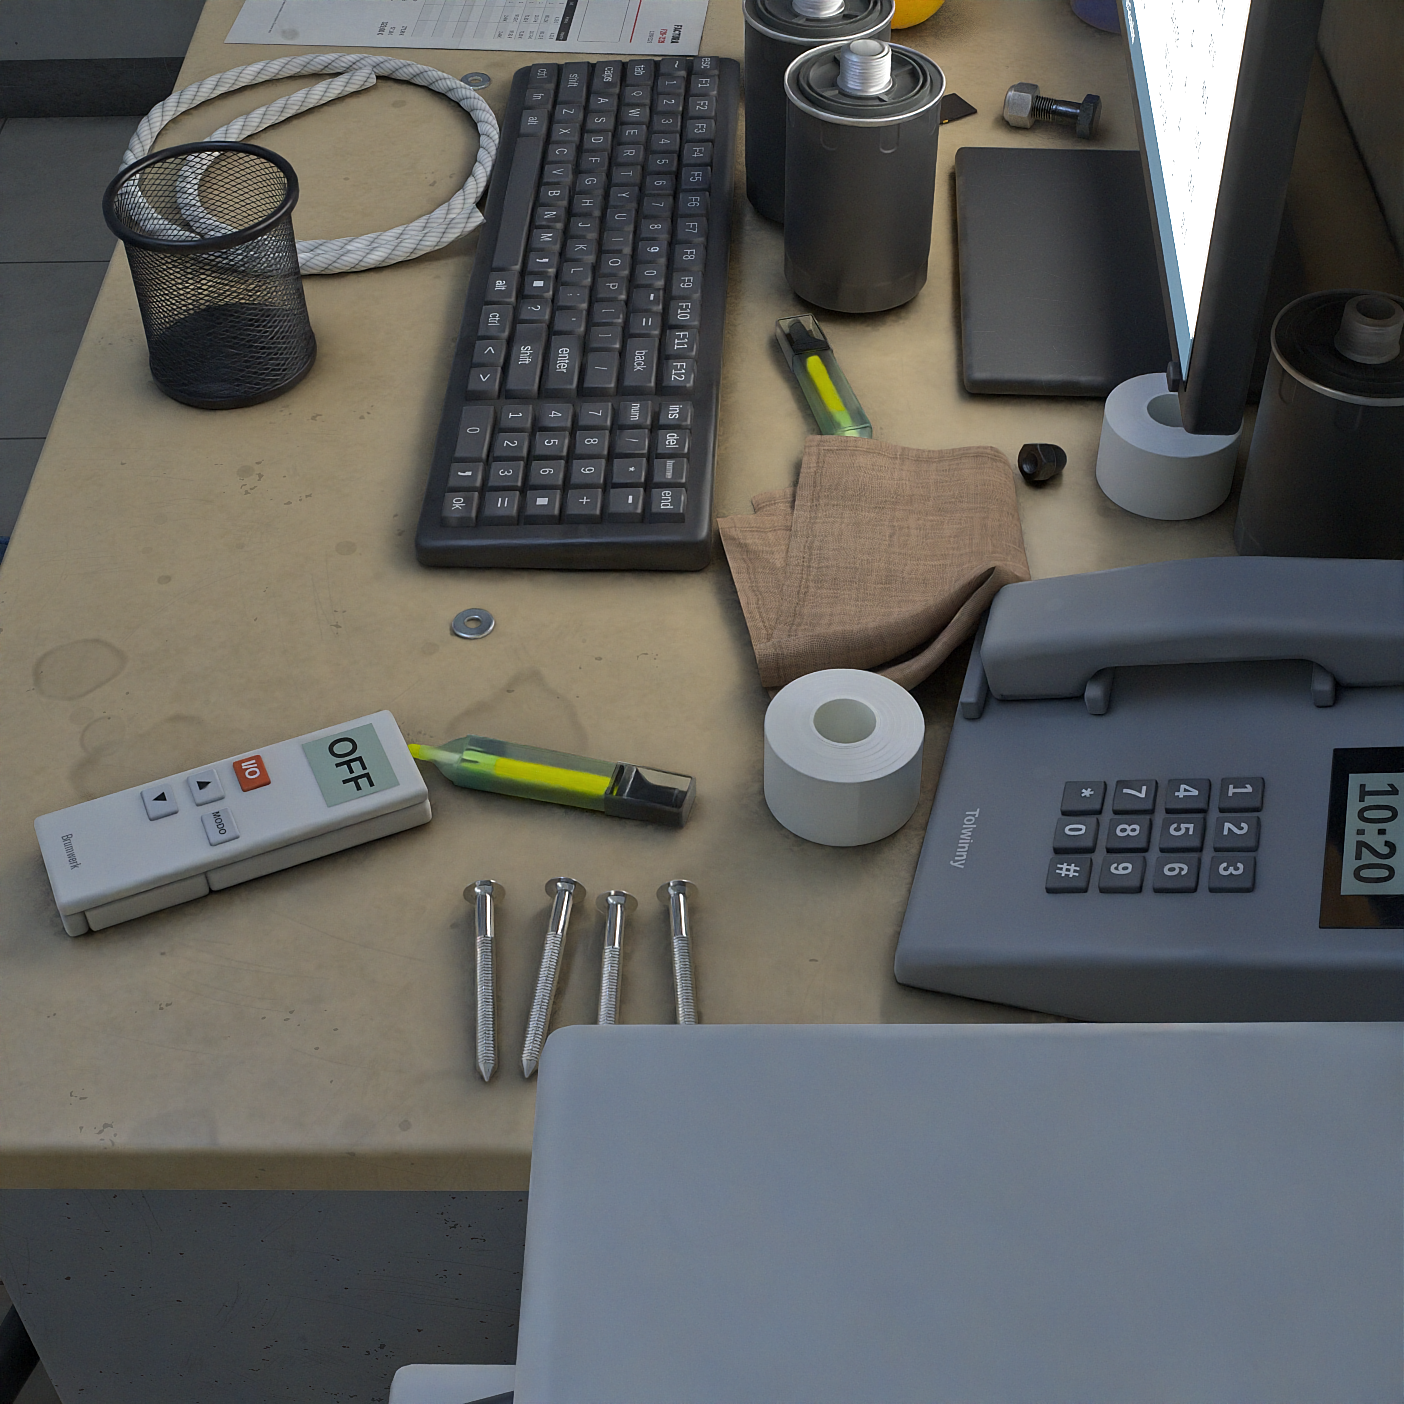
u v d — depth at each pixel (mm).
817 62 1065
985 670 877
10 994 821
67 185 2614
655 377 1054
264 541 1005
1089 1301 436
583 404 1037
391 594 978
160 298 1038
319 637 959
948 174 1219
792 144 1066
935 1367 427
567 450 1018
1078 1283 439
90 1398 948
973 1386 424
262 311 1049
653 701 927
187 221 1199
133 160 1236
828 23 1102
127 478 1040
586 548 976
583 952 832
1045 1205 452
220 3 1379
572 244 1136
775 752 852
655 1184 458
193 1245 855
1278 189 795
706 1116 469
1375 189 1209
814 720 867
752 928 838
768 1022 807
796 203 1084
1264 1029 484
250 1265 865
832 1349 430
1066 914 794
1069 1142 463
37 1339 911
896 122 1031
